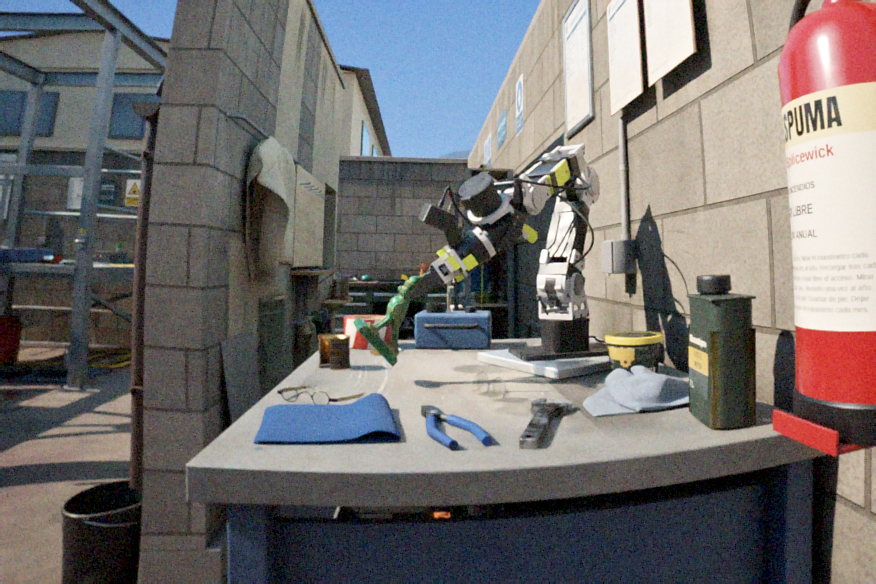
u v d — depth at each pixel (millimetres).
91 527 1450
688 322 1056
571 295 1135
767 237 816
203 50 1810
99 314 5443
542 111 2484
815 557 622
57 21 4172
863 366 404
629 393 777
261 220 2307
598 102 1684
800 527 601
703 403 666
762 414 689
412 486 520
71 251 5506
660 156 1227
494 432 667
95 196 3988
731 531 624
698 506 624
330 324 3586
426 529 565
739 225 898
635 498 1155
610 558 593
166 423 1551
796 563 591
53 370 3861
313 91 3521
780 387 749
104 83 4123
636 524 607
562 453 586
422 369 1076
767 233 817
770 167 818
